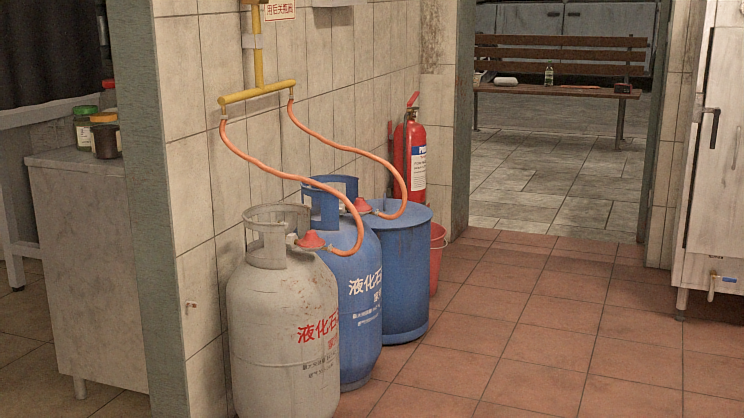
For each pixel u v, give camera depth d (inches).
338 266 87.10
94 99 108.14
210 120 77.53
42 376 98.28
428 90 140.57
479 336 108.52
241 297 76.40
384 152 127.08
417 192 127.25
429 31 137.28
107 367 87.74
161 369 78.82
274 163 91.34
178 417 79.89
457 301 120.47
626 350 104.10
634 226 156.67
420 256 103.61
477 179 194.84
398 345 106.00
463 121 144.95
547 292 123.71
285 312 75.31
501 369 99.24
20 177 139.55
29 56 95.13
